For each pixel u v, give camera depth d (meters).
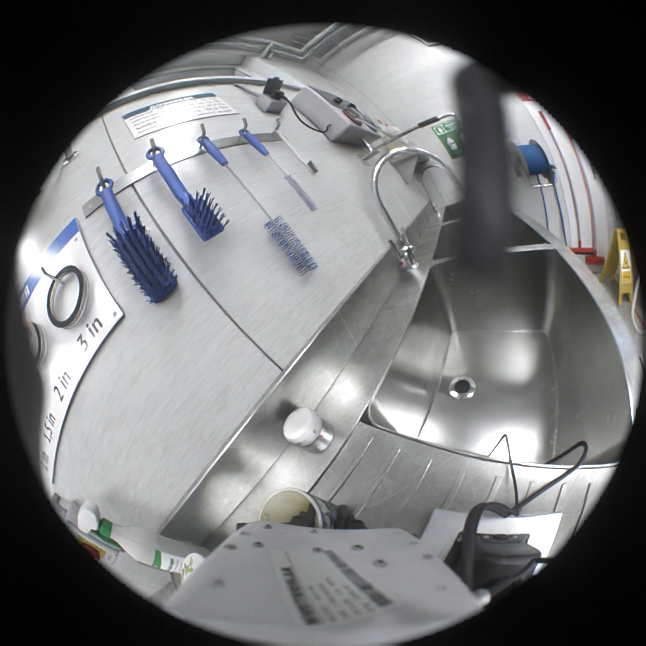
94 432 0.088
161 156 0.099
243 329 0.268
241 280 0.263
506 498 0.060
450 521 0.077
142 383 0.164
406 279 0.507
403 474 0.158
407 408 0.354
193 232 0.204
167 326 0.193
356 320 0.402
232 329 0.256
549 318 0.256
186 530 0.131
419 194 0.949
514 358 0.349
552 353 0.240
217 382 0.239
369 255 0.473
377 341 0.376
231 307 0.255
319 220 0.361
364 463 0.198
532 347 0.313
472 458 0.121
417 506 0.117
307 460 0.245
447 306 0.538
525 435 0.201
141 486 0.120
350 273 0.420
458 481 0.111
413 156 0.611
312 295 0.351
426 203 1.036
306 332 0.342
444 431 0.375
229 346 0.253
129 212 0.121
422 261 0.535
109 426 0.113
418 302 0.390
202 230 0.179
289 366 0.303
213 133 0.166
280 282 0.307
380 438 0.216
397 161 0.654
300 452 0.265
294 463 0.251
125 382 0.145
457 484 0.109
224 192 0.224
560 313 0.188
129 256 0.129
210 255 0.227
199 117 0.120
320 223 0.362
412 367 0.362
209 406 0.229
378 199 0.425
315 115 0.296
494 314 0.428
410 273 0.521
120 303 0.141
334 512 0.122
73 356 0.078
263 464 0.257
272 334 0.299
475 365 0.444
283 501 0.142
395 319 0.395
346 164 0.432
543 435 0.158
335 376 0.362
